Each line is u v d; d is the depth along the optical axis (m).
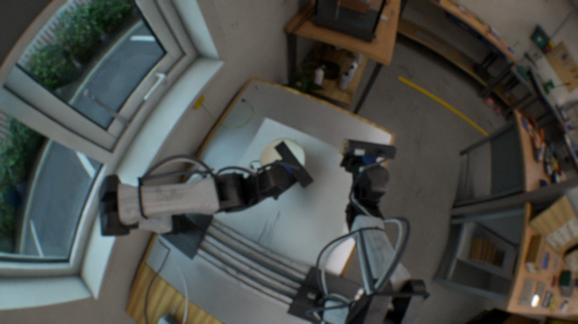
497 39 0.994
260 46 0.916
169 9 0.455
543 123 1.214
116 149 0.536
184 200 0.287
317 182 0.688
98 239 0.471
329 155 0.720
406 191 1.422
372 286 0.183
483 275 1.036
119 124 0.528
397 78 1.831
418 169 1.477
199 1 0.434
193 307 0.546
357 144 0.408
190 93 0.645
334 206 0.656
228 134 0.773
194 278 0.588
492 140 1.040
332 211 0.651
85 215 0.453
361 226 0.342
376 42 0.947
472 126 1.595
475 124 1.603
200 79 0.666
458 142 1.538
